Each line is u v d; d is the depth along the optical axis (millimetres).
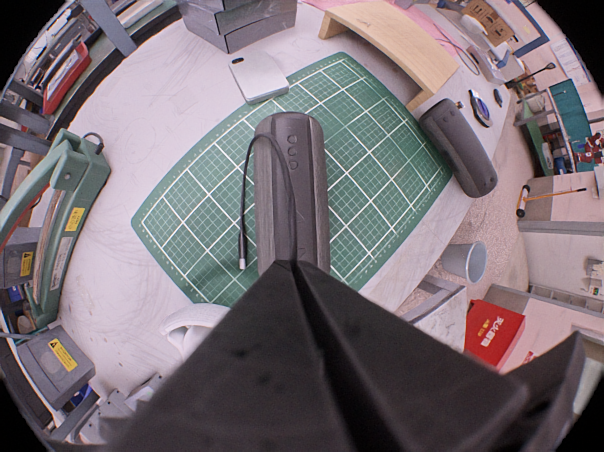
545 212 915
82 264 189
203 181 214
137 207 205
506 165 1242
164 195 208
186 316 159
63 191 126
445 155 230
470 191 231
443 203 262
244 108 215
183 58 195
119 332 204
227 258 222
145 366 212
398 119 243
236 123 215
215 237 219
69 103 146
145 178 204
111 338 201
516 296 905
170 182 208
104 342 198
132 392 192
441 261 1108
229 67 201
